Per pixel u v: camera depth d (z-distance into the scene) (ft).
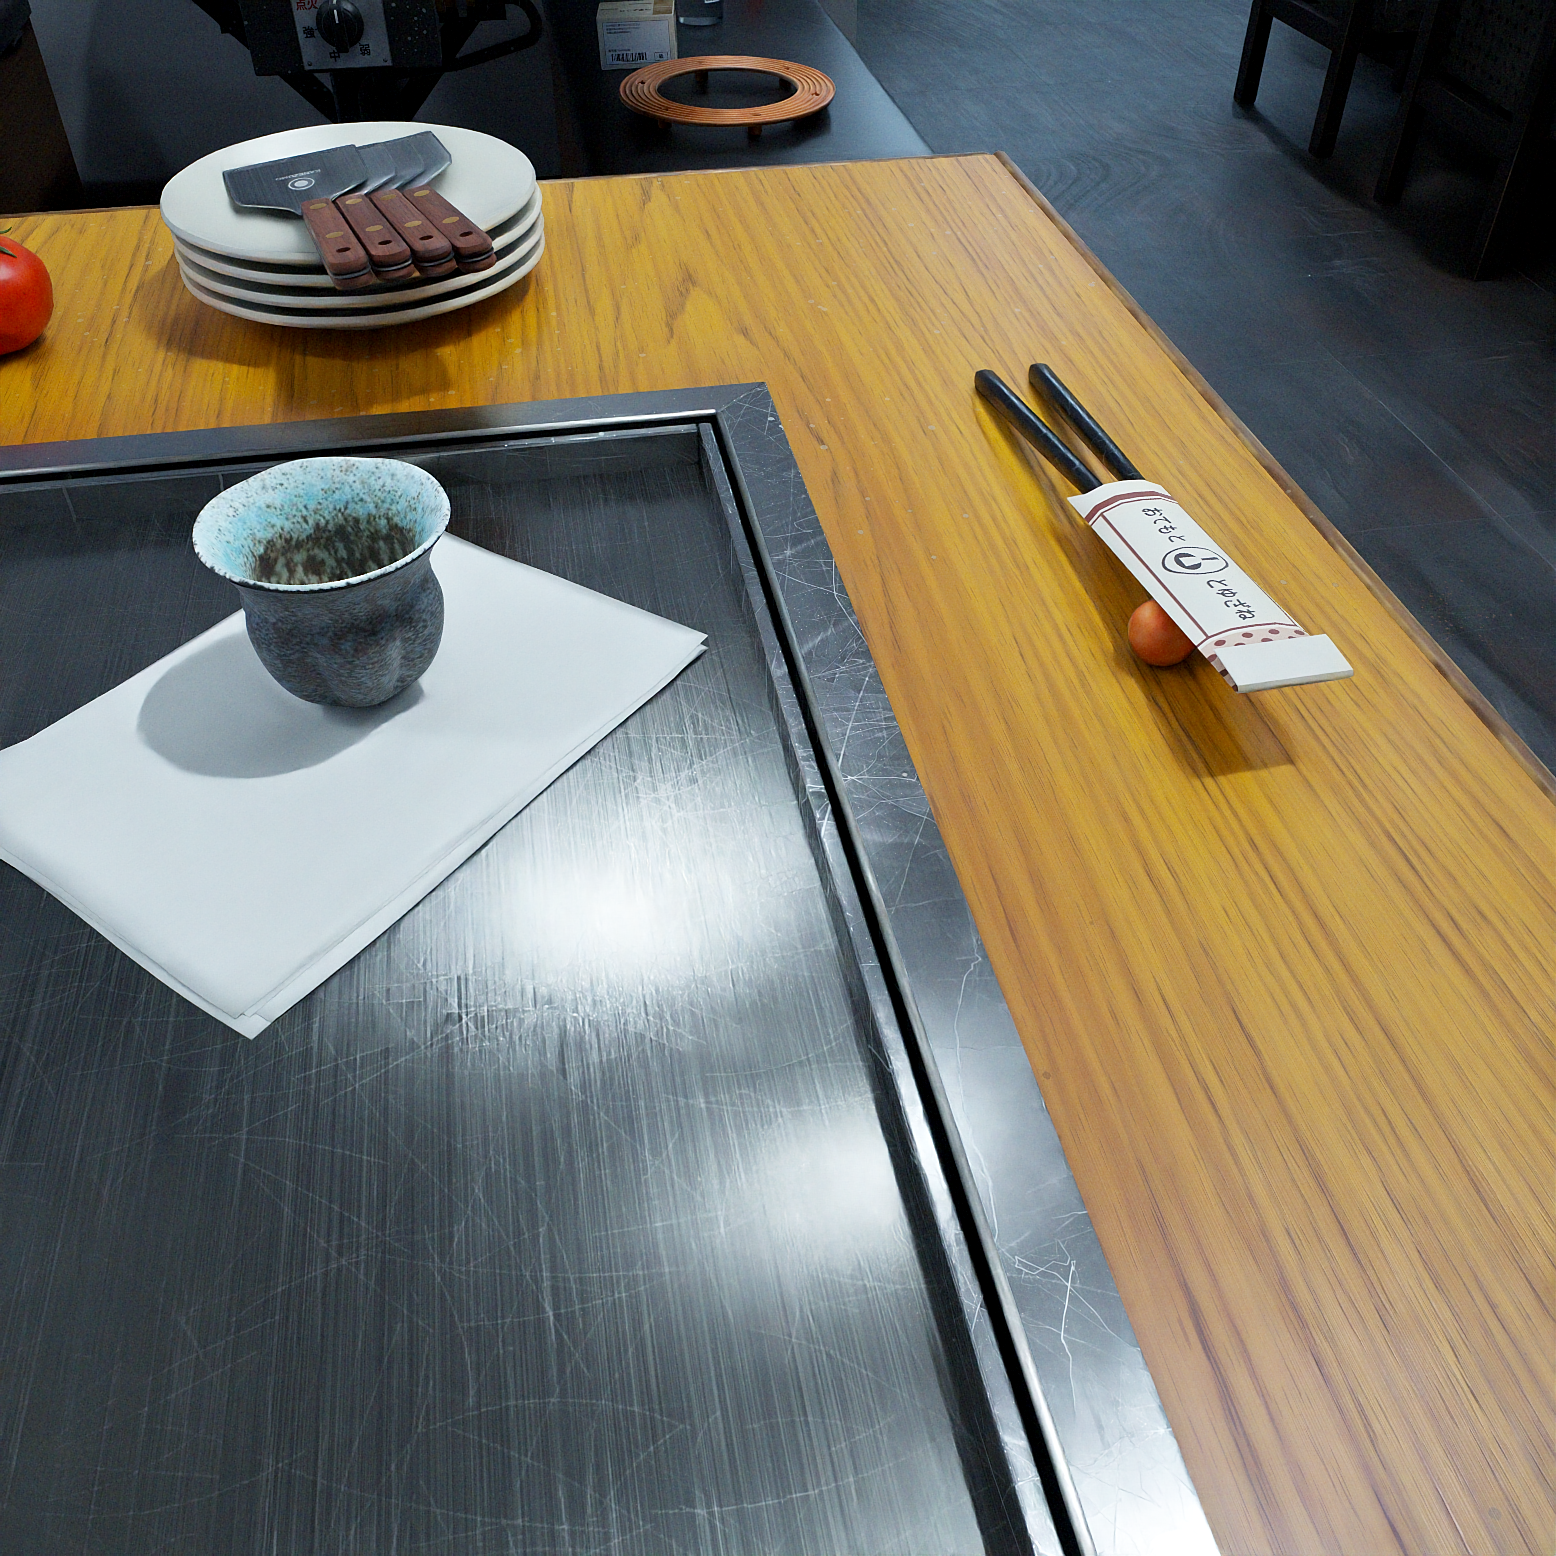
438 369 1.962
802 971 1.228
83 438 1.820
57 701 1.500
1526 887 1.238
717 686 1.519
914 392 1.913
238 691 1.508
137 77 7.684
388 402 1.892
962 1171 1.015
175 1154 1.093
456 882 1.306
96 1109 1.123
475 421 1.833
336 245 1.760
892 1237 1.041
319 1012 1.195
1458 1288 0.963
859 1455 0.926
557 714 1.480
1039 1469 0.902
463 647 1.565
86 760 1.426
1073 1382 0.905
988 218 2.366
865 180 2.495
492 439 1.816
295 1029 1.181
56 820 1.362
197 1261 1.027
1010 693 1.436
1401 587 5.612
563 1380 0.963
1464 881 1.243
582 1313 0.998
